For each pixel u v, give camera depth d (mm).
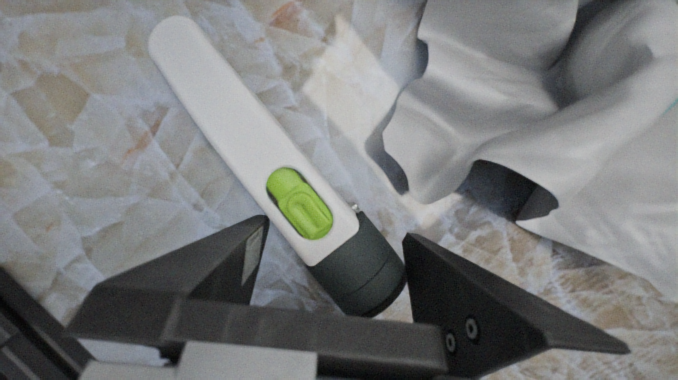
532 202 160
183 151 182
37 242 187
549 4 127
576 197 169
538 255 186
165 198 184
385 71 177
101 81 179
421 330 55
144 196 184
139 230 186
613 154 99
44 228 186
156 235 186
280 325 52
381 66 177
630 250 149
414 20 175
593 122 100
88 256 188
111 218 186
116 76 178
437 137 163
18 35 177
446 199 184
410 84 168
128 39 176
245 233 110
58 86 179
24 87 179
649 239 145
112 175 183
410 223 185
